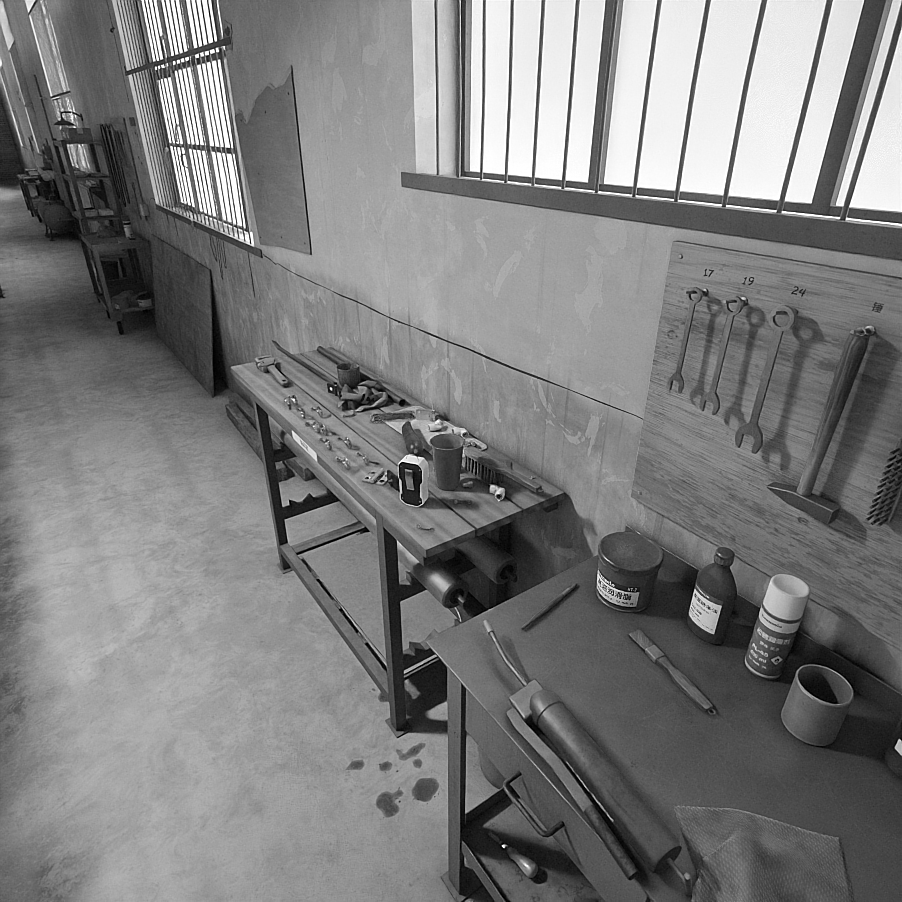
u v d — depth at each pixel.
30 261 8.814
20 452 3.696
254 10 2.440
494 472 1.646
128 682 2.175
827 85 1.052
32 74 10.054
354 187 2.161
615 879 0.932
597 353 1.423
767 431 1.111
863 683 1.091
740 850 0.825
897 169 1.004
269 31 2.380
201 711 2.068
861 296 0.926
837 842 0.872
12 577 2.678
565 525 1.697
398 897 1.571
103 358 5.176
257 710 2.072
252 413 3.993
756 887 0.792
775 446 1.106
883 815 0.908
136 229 5.998
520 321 1.618
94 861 1.647
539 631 1.236
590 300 1.396
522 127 1.662
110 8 4.407
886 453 0.957
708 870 0.829
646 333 1.292
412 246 1.954
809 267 0.975
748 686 1.116
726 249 1.086
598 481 1.539
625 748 1.005
